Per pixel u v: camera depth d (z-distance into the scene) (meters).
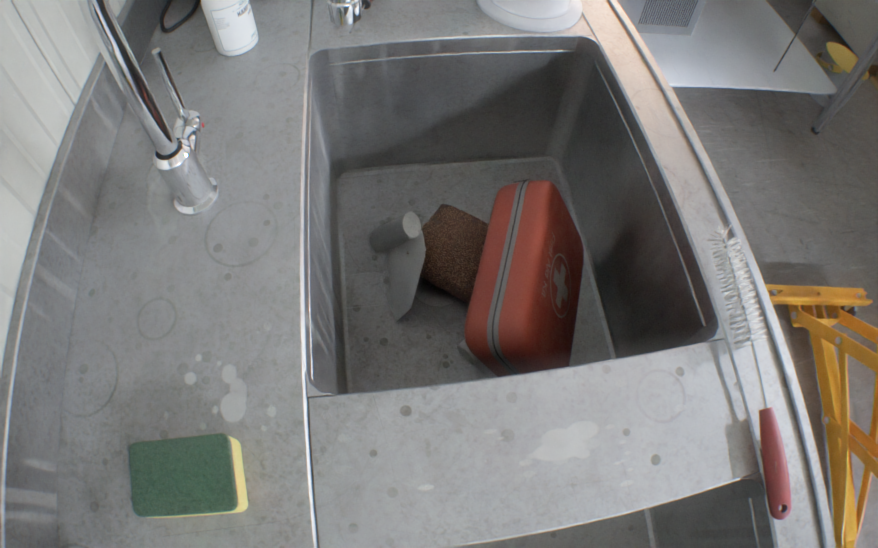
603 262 0.753
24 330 0.365
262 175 0.537
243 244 0.495
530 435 0.409
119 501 0.367
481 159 0.898
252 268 0.482
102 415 0.404
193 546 0.354
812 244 1.556
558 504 0.380
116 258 0.486
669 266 0.554
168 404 0.414
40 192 0.428
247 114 0.583
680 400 0.421
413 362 0.726
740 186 1.672
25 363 0.359
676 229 0.531
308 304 0.490
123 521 0.359
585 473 0.392
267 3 0.702
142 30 0.635
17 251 0.385
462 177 0.885
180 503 0.344
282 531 0.366
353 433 0.409
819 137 1.832
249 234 0.501
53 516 0.346
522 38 0.666
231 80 0.614
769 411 0.392
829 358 1.255
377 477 0.391
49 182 0.438
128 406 0.411
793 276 1.491
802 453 0.388
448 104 0.769
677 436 0.405
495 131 0.837
